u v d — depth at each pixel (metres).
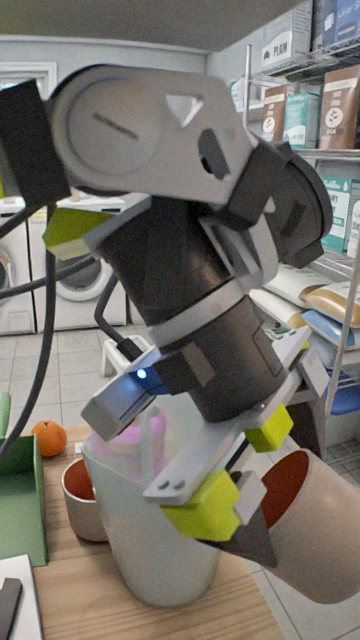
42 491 0.485
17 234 2.551
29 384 2.220
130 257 0.187
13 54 2.711
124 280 0.197
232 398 0.191
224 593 0.377
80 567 0.399
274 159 0.161
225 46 0.162
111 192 0.161
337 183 1.387
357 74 1.105
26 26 0.133
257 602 0.365
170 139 0.146
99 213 0.183
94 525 0.416
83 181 0.145
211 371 0.189
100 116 0.133
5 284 2.606
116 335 0.266
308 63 1.417
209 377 0.187
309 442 0.258
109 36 0.151
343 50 1.130
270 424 0.181
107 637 0.324
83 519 0.414
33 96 0.127
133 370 0.236
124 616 0.347
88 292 2.822
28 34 0.143
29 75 2.864
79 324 2.937
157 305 0.183
